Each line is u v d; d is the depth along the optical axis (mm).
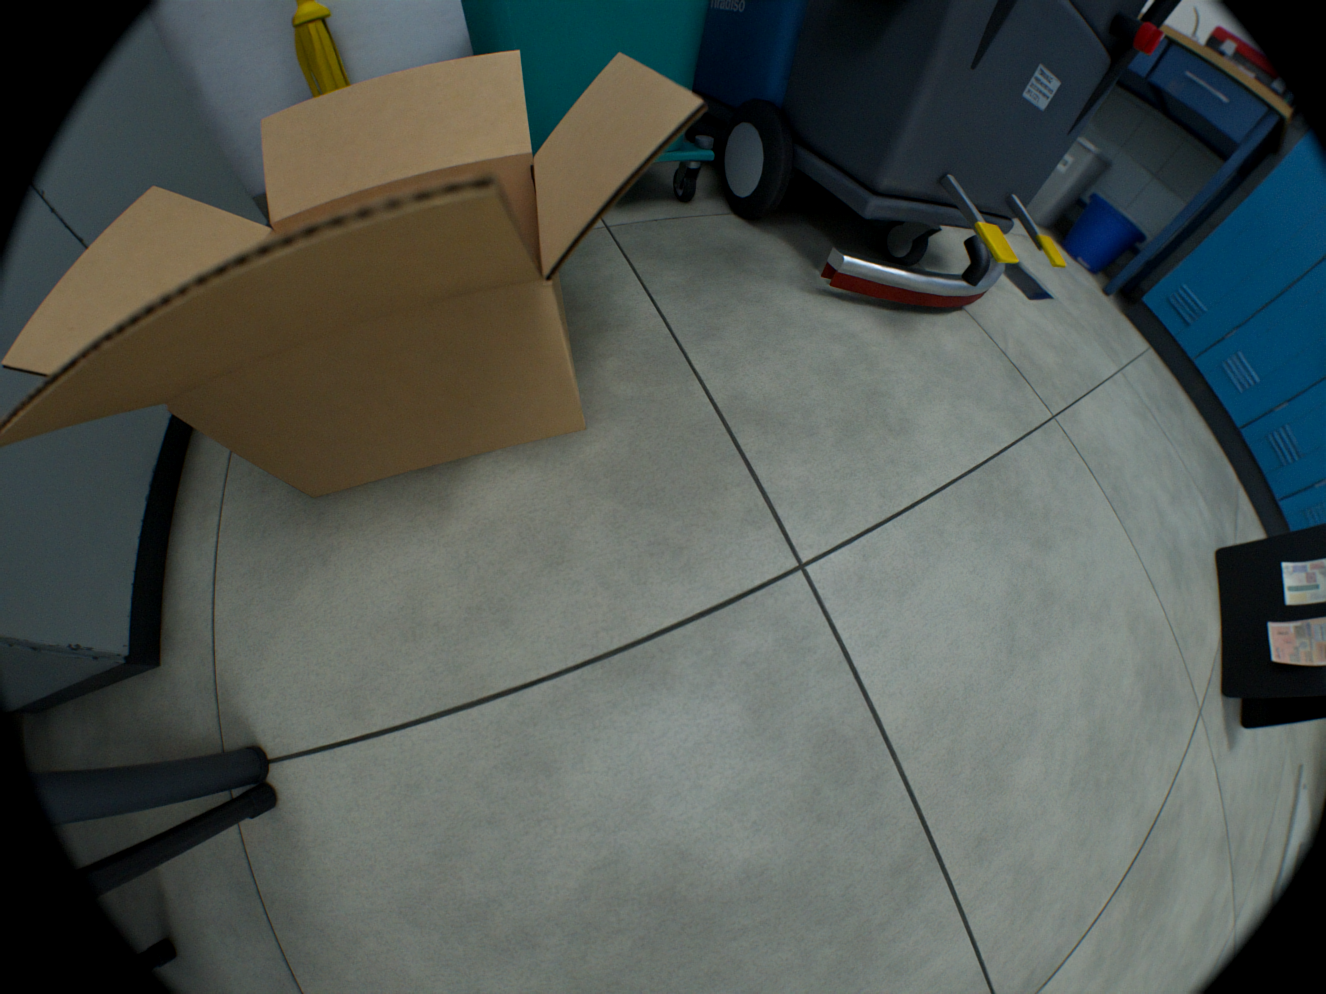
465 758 215
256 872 128
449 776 207
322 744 195
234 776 141
